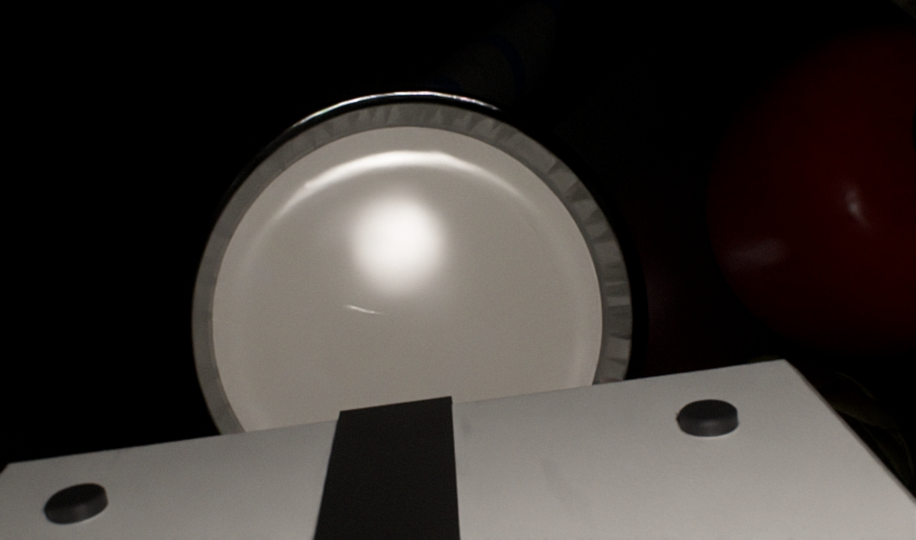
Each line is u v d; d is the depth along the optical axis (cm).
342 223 18.7
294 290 18.5
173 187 140.5
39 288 131.9
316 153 18.5
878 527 9.5
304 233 18.6
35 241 133.1
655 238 55.4
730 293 56.1
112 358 132.6
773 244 48.8
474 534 10.3
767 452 11.1
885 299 46.7
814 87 47.8
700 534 9.8
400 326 18.7
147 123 141.5
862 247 46.0
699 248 56.2
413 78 156.0
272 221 18.5
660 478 10.8
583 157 55.2
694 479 10.7
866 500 10.0
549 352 19.0
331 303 18.6
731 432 11.6
